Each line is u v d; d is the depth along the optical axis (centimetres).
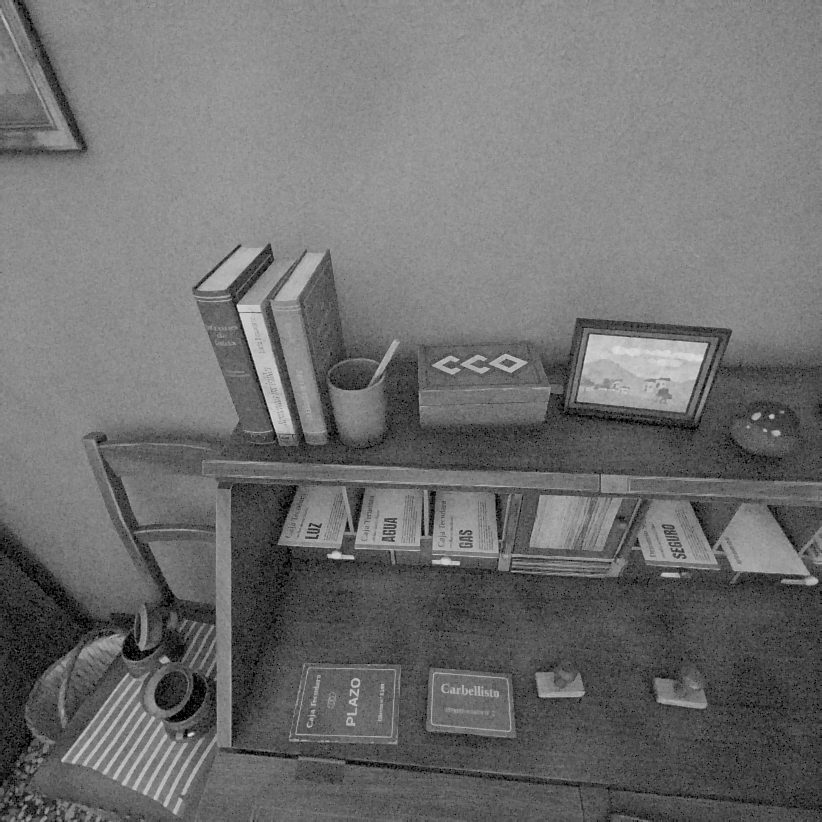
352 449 58.4
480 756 57.2
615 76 49.2
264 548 67.8
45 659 128.9
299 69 51.2
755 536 68.8
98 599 141.1
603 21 46.5
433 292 66.9
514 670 64.7
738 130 51.3
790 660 64.3
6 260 69.5
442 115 52.8
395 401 65.6
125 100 54.6
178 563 123.0
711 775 54.9
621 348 56.6
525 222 59.5
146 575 101.8
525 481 51.1
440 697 61.1
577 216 58.5
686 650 65.8
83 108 55.5
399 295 67.6
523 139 53.6
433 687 62.1
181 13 49.0
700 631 67.8
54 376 83.8
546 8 46.2
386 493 77.2
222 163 58.1
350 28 48.5
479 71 49.9
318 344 53.6
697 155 53.1
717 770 55.2
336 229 62.2
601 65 48.7
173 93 53.7
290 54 50.4
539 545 70.7
